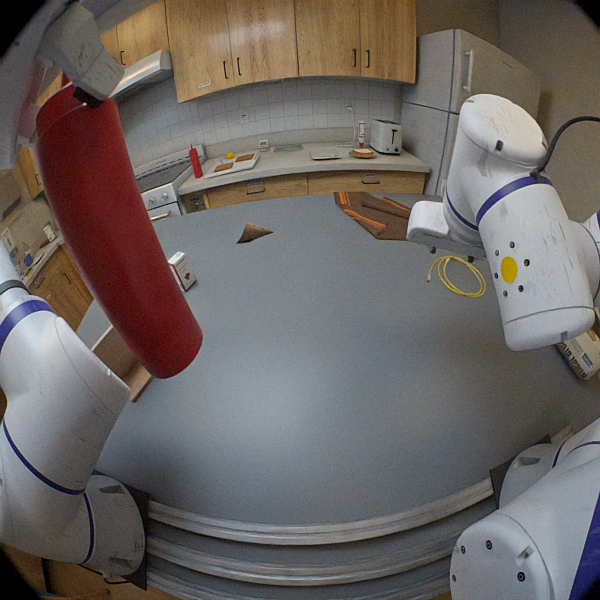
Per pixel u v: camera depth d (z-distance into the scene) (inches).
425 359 18.48
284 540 9.72
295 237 31.75
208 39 28.94
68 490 4.40
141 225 3.78
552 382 14.35
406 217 33.57
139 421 15.47
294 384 17.96
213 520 10.29
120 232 3.29
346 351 19.68
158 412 16.20
